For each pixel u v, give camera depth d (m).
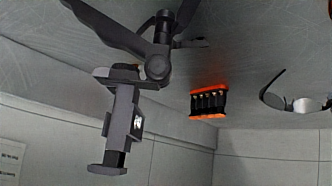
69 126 0.539
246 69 0.440
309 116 0.712
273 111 0.707
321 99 0.548
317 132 0.872
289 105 0.531
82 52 0.458
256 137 1.003
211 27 0.322
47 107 0.502
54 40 0.421
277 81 0.478
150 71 0.233
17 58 0.443
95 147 0.591
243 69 0.442
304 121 0.783
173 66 0.468
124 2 0.293
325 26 0.281
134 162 0.693
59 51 0.466
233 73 0.466
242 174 0.993
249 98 0.612
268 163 0.946
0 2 0.309
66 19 0.347
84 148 0.566
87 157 0.571
